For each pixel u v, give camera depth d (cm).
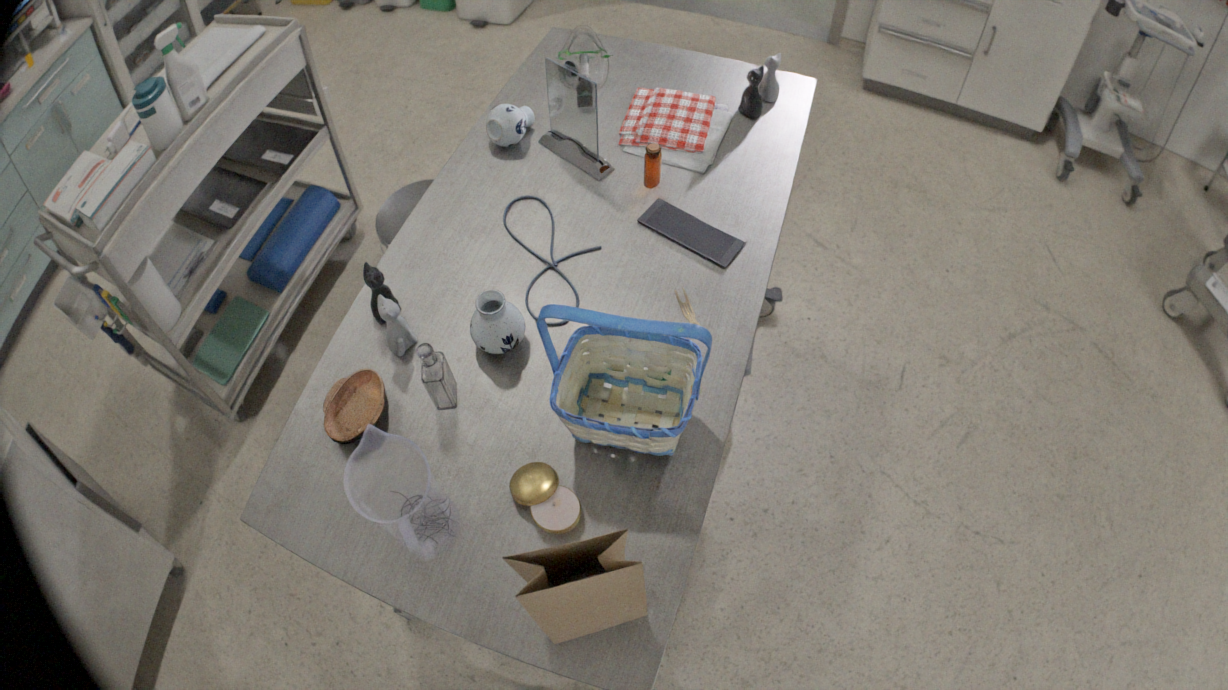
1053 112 294.4
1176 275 247.2
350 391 92.0
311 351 194.5
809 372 206.5
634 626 76.8
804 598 162.4
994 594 162.9
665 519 86.5
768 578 165.6
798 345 212.4
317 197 203.1
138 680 110.1
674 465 91.5
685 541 84.7
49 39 169.2
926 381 207.0
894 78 284.7
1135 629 151.7
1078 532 174.5
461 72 288.6
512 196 120.2
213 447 167.5
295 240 192.8
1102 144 270.4
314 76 169.4
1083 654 148.5
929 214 253.6
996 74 266.1
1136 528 174.3
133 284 120.7
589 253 113.4
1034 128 279.9
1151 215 270.2
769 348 210.9
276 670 129.2
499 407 94.5
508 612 76.1
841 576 166.7
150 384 175.9
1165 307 231.4
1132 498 181.3
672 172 126.8
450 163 124.5
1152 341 223.1
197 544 146.4
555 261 110.5
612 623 75.2
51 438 150.9
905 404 201.4
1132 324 227.7
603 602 65.9
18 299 168.1
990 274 237.2
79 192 107.1
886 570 167.9
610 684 71.5
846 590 164.1
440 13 321.8
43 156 172.5
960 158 277.0
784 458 188.2
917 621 158.4
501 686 140.2
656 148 117.9
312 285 210.4
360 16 320.8
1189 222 271.4
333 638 139.8
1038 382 208.9
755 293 110.9
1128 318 229.4
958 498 182.1
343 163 198.0
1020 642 152.9
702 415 96.7
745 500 179.5
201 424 171.4
